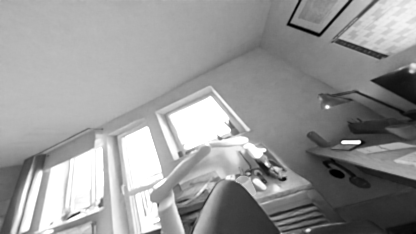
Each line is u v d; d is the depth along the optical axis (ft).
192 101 5.439
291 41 3.349
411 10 1.589
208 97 5.234
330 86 3.244
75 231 3.555
